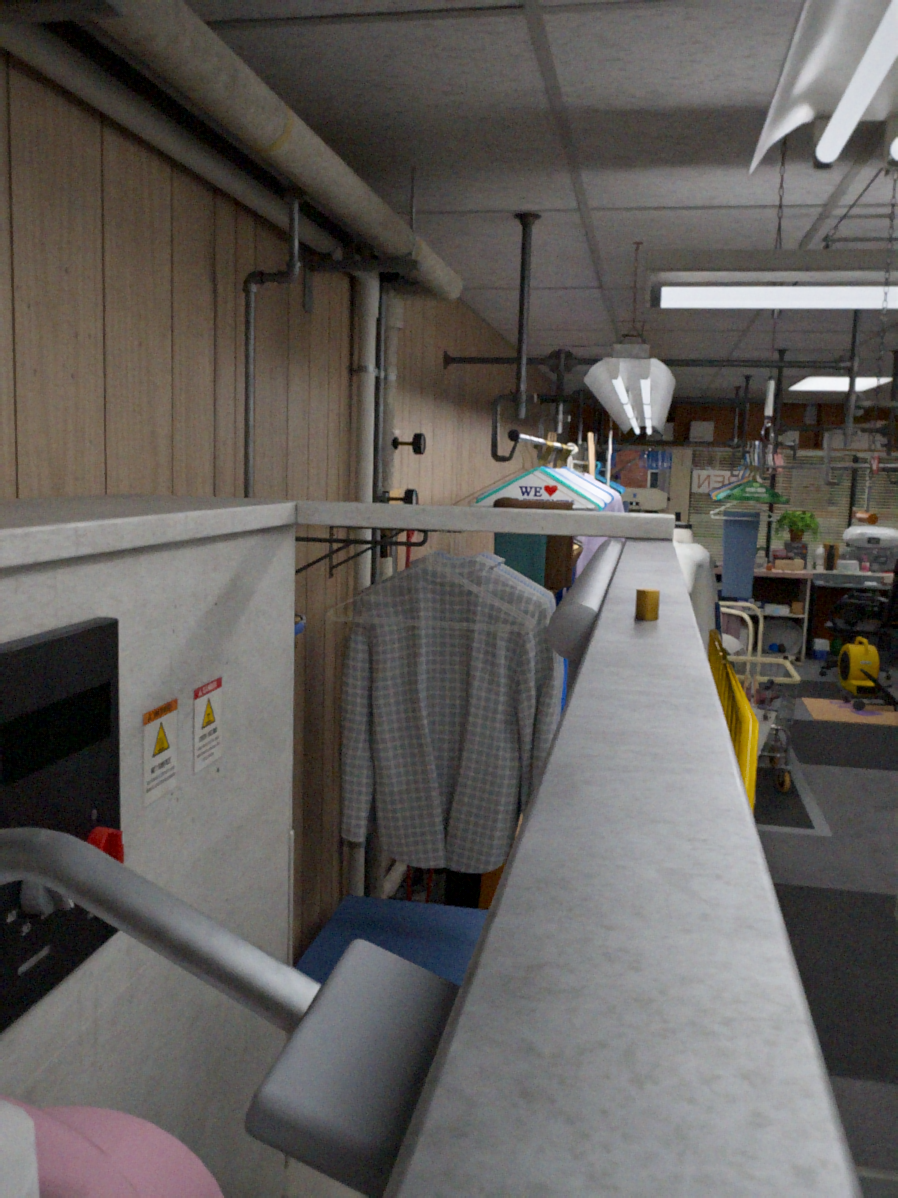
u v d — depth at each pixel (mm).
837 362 3800
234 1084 1359
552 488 3450
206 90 1342
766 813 5576
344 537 2872
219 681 1236
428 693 2546
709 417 10010
